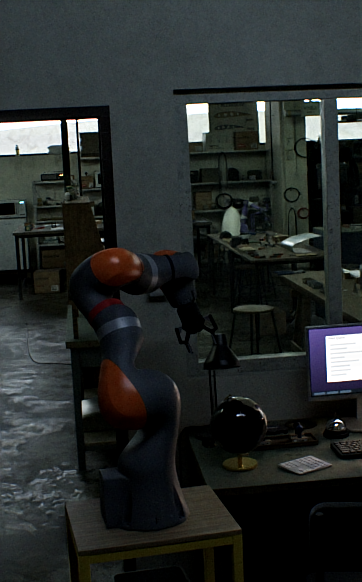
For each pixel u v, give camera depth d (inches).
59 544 175.43
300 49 140.82
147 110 139.65
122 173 140.60
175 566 135.44
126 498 104.13
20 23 135.79
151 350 145.05
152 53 138.50
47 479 211.91
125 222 141.72
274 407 148.59
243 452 125.12
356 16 141.01
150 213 141.94
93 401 234.92
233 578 103.29
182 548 101.10
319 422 146.33
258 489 120.00
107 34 137.39
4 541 177.87
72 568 112.98
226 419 123.53
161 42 138.41
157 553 100.52
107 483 104.03
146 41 138.15
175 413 104.66
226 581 152.05
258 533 151.43
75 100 138.27
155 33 138.13
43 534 180.50
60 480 210.87
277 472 124.48
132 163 140.55
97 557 99.03
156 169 141.07
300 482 120.50
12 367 329.93
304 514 150.06
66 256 264.33
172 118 140.23
